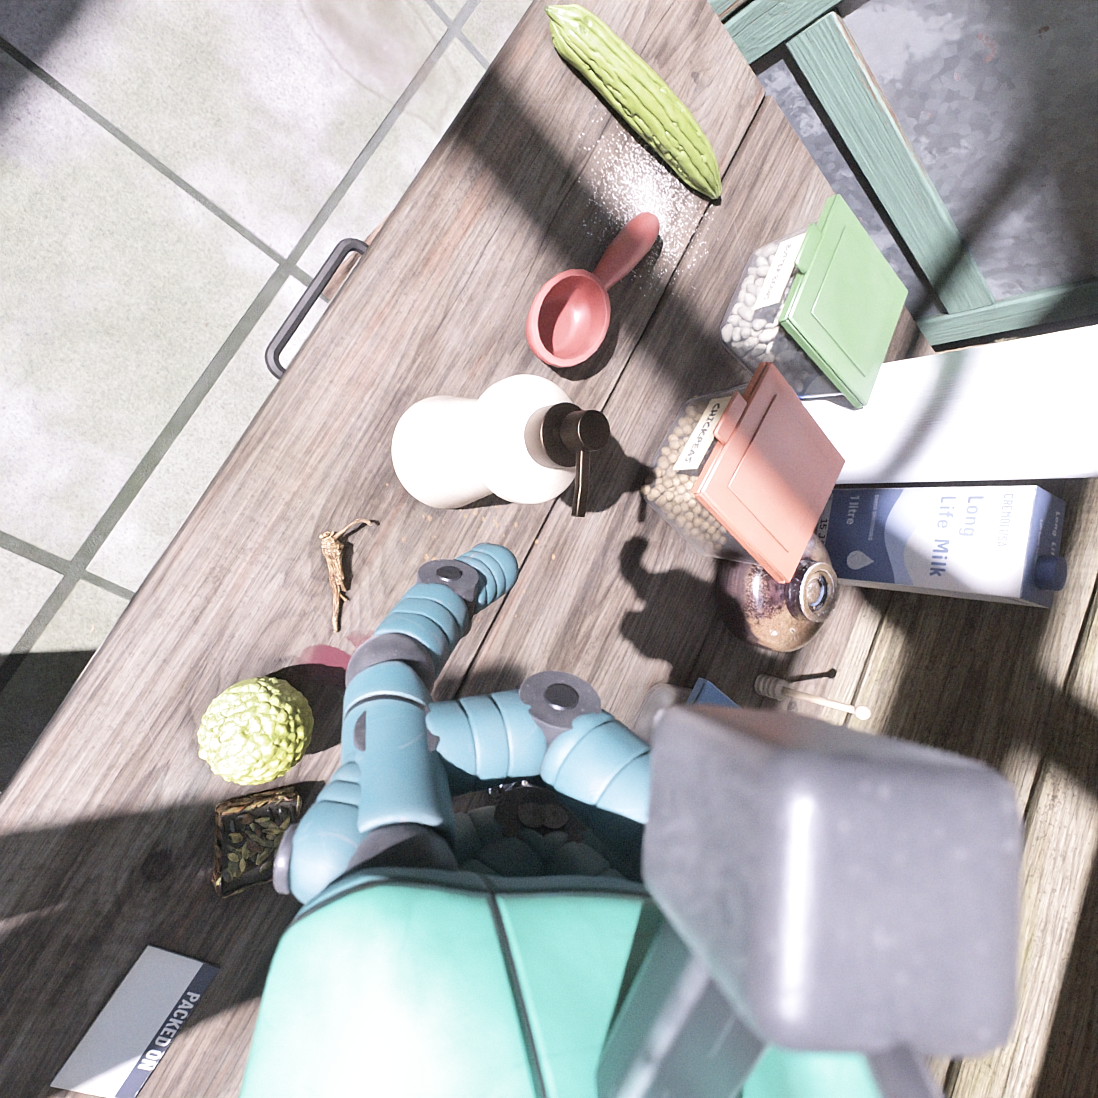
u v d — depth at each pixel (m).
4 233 0.972
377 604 0.427
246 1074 0.082
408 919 0.085
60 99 0.999
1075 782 0.540
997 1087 0.483
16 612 1.003
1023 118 0.583
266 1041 0.082
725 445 0.470
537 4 0.469
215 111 1.112
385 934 0.083
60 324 1.014
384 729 0.119
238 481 0.378
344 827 0.103
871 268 0.552
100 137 1.029
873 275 0.554
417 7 1.293
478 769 0.125
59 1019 0.344
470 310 0.452
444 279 0.440
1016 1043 0.488
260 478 0.384
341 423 0.408
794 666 0.670
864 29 0.578
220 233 1.127
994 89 0.574
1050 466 0.485
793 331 0.513
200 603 0.370
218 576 0.375
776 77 0.649
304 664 0.402
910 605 0.721
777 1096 0.076
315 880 0.099
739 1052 0.059
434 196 0.433
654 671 0.564
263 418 0.384
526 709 0.132
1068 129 0.575
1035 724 0.588
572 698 0.136
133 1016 0.361
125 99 1.043
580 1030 0.076
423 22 1.301
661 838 0.056
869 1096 0.085
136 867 0.360
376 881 0.089
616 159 0.513
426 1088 0.073
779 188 0.619
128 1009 0.359
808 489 0.520
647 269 0.536
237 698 0.347
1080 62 0.530
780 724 0.052
